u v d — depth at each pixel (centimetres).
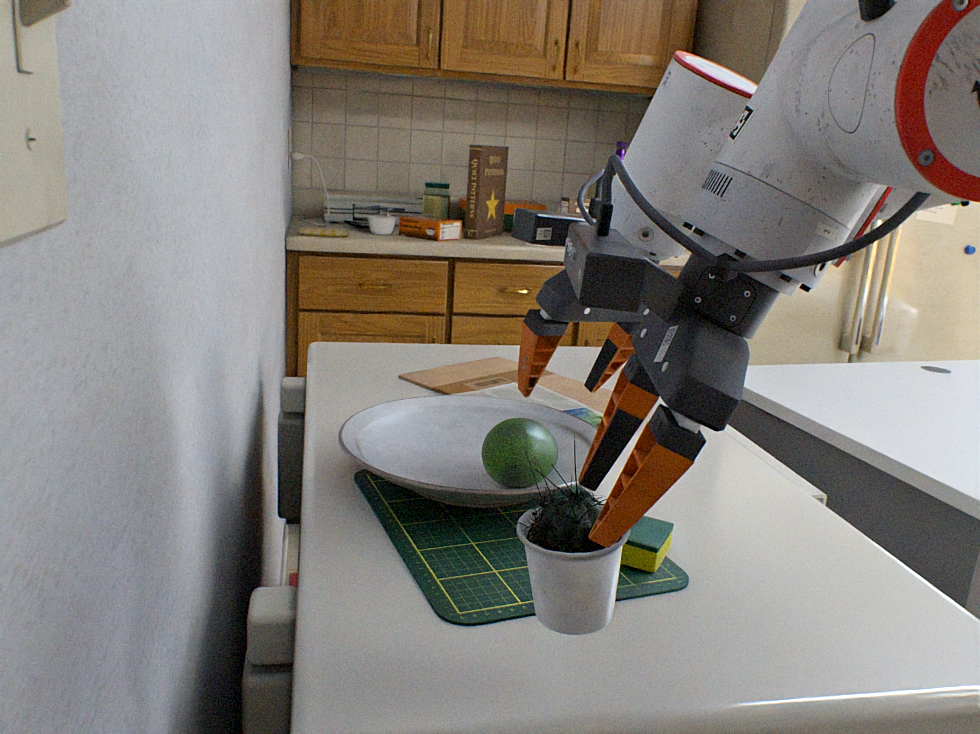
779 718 53.4
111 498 35.4
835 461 155.8
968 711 56.2
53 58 25.4
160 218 45.8
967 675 58.4
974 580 125.8
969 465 137.6
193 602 60.3
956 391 183.9
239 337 94.3
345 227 257.9
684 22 262.6
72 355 29.5
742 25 245.0
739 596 66.9
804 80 37.3
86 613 31.7
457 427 94.4
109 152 34.4
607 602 50.9
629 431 51.7
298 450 121.5
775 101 40.8
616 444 52.0
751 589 68.1
